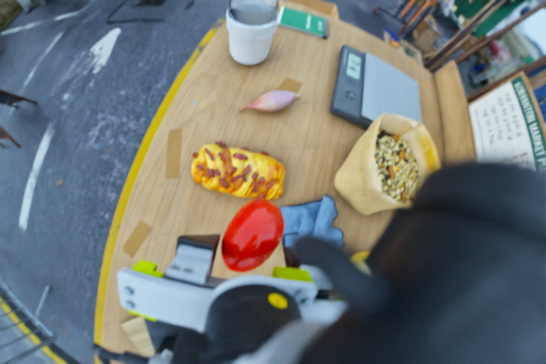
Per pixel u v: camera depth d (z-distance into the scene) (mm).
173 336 280
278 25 472
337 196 401
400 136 355
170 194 351
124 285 90
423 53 1848
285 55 453
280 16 474
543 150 155
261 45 363
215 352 55
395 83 446
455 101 451
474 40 1009
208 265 118
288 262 171
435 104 525
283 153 400
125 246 317
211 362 51
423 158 330
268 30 325
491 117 314
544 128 149
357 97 421
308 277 112
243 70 425
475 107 372
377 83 431
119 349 266
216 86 407
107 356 52
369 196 319
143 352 267
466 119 404
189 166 366
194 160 334
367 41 524
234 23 304
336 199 399
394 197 319
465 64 788
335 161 415
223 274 339
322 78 455
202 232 348
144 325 281
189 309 96
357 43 512
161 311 94
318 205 383
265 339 61
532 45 272
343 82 424
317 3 1365
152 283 92
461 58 810
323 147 416
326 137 422
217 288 100
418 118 435
